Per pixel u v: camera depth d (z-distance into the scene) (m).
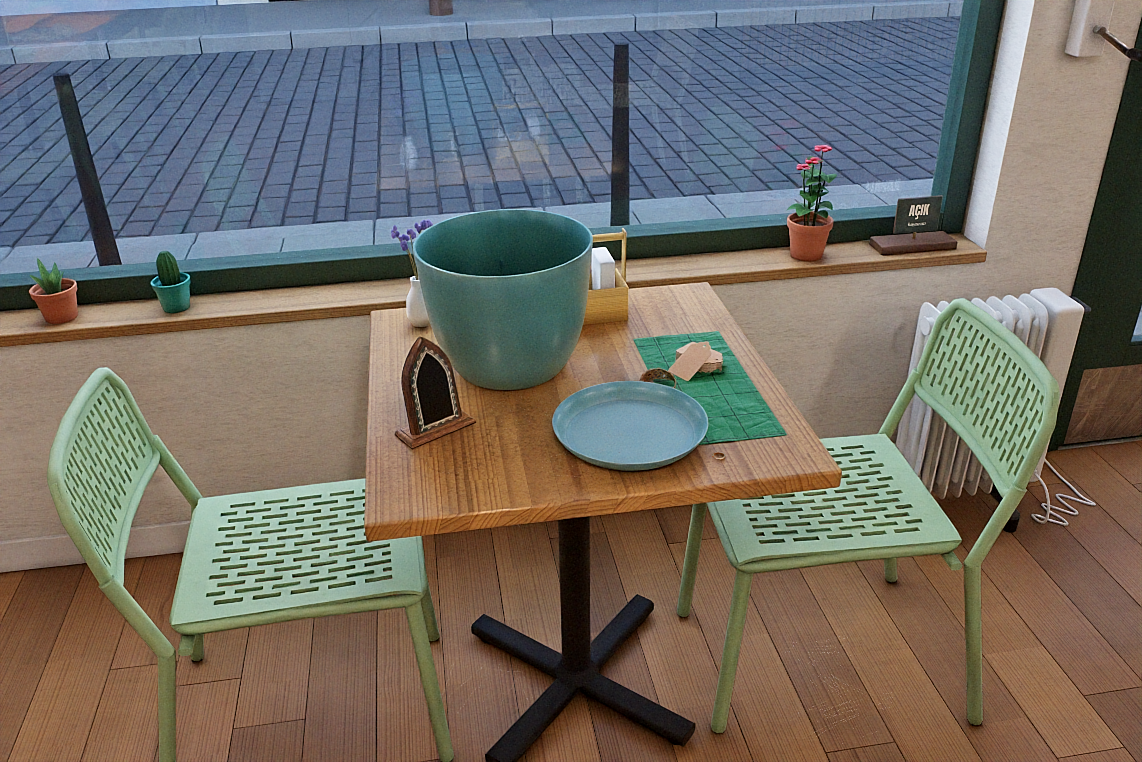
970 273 2.460
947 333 1.957
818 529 1.806
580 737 1.948
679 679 2.075
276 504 1.899
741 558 1.744
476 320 1.541
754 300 2.397
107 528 1.606
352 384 2.330
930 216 2.410
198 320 2.169
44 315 2.145
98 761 1.916
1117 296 2.573
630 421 1.556
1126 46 2.151
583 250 1.679
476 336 1.560
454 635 2.201
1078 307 2.250
